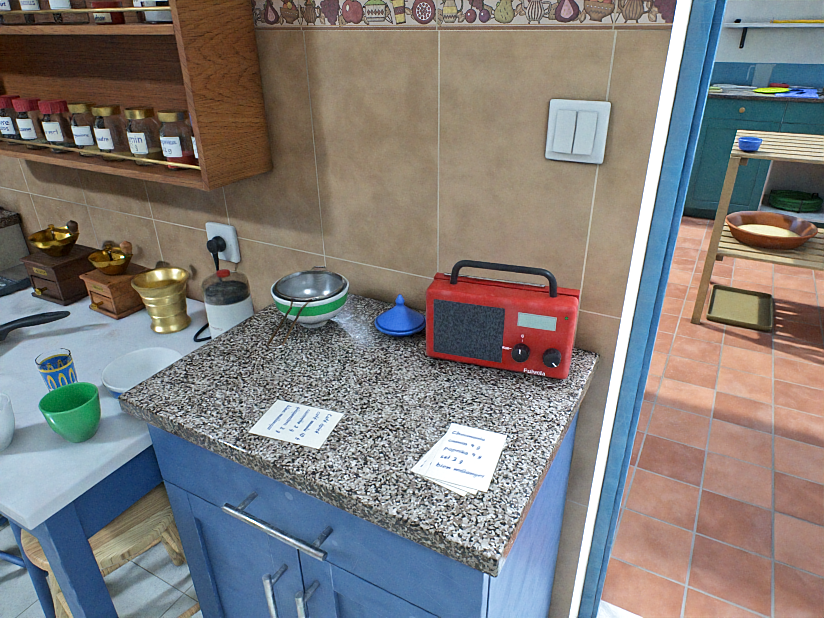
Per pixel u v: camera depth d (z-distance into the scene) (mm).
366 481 679
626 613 1462
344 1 888
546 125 816
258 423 777
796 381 2341
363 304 1088
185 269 1369
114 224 1435
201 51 903
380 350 940
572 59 764
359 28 894
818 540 1649
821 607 1467
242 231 1217
